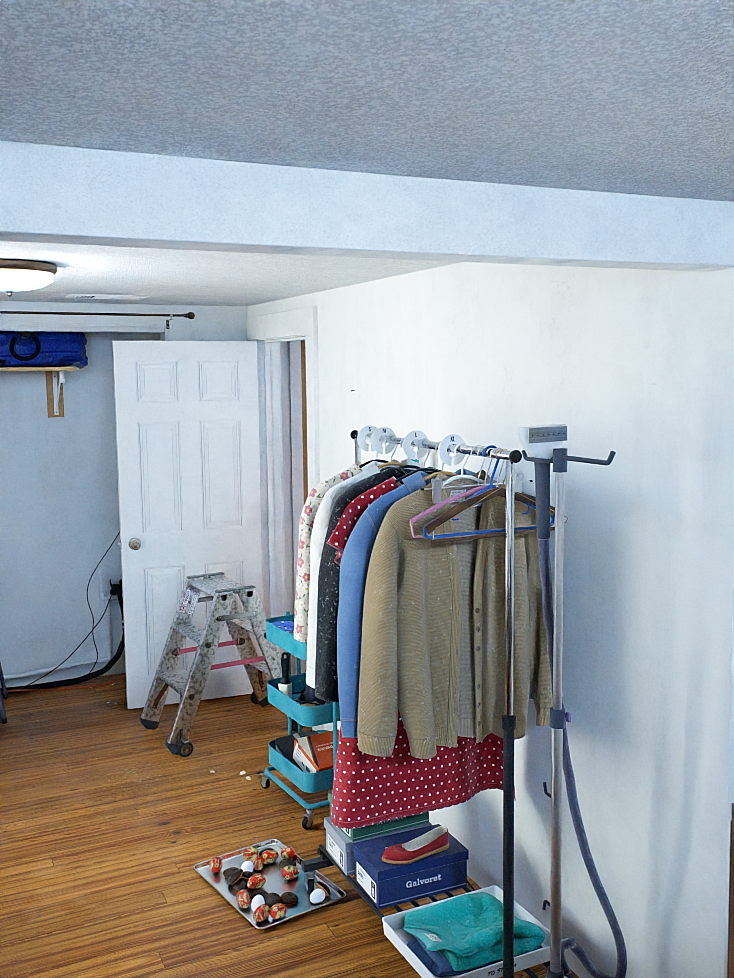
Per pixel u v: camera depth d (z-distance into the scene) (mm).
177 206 1656
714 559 2343
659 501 2504
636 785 2655
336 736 3920
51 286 4106
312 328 4516
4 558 5596
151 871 3594
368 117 1409
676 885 2538
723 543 2314
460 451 2671
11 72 1192
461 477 2688
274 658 4883
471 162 1722
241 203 1702
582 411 2769
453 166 1754
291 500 5687
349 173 1782
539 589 2838
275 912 3247
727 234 2177
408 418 3747
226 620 5160
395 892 3022
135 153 1619
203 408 5225
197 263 3274
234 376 5269
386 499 2711
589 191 2010
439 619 2687
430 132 1502
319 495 3091
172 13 999
